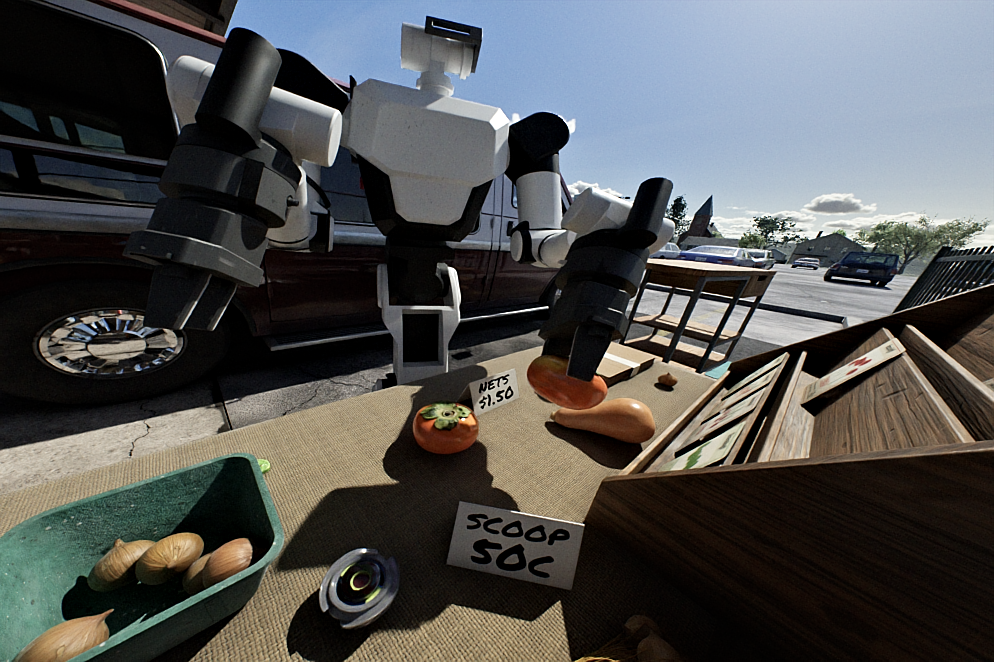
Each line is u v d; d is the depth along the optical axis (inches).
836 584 6.56
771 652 7.65
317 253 61.50
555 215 25.00
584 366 10.79
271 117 10.55
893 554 5.91
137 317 50.56
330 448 13.46
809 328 164.77
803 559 6.88
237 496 9.94
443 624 7.82
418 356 27.86
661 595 8.92
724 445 9.92
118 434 46.16
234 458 9.83
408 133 19.63
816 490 6.52
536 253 23.82
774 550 7.23
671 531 8.90
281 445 13.37
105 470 11.36
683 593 8.98
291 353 78.49
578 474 13.27
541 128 23.65
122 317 49.44
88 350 47.81
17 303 41.68
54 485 10.59
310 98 18.79
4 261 38.86
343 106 20.09
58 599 7.23
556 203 25.03
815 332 156.55
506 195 89.01
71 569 7.80
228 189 9.63
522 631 7.82
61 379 47.39
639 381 23.00
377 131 19.13
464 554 9.17
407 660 7.11
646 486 9.19
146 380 53.86
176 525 9.20
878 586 6.13
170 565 7.37
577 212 14.24
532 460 13.85
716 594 8.33
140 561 7.48
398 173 20.83
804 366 19.61
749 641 7.96
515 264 100.35
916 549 5.69
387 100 18.50
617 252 12.86
